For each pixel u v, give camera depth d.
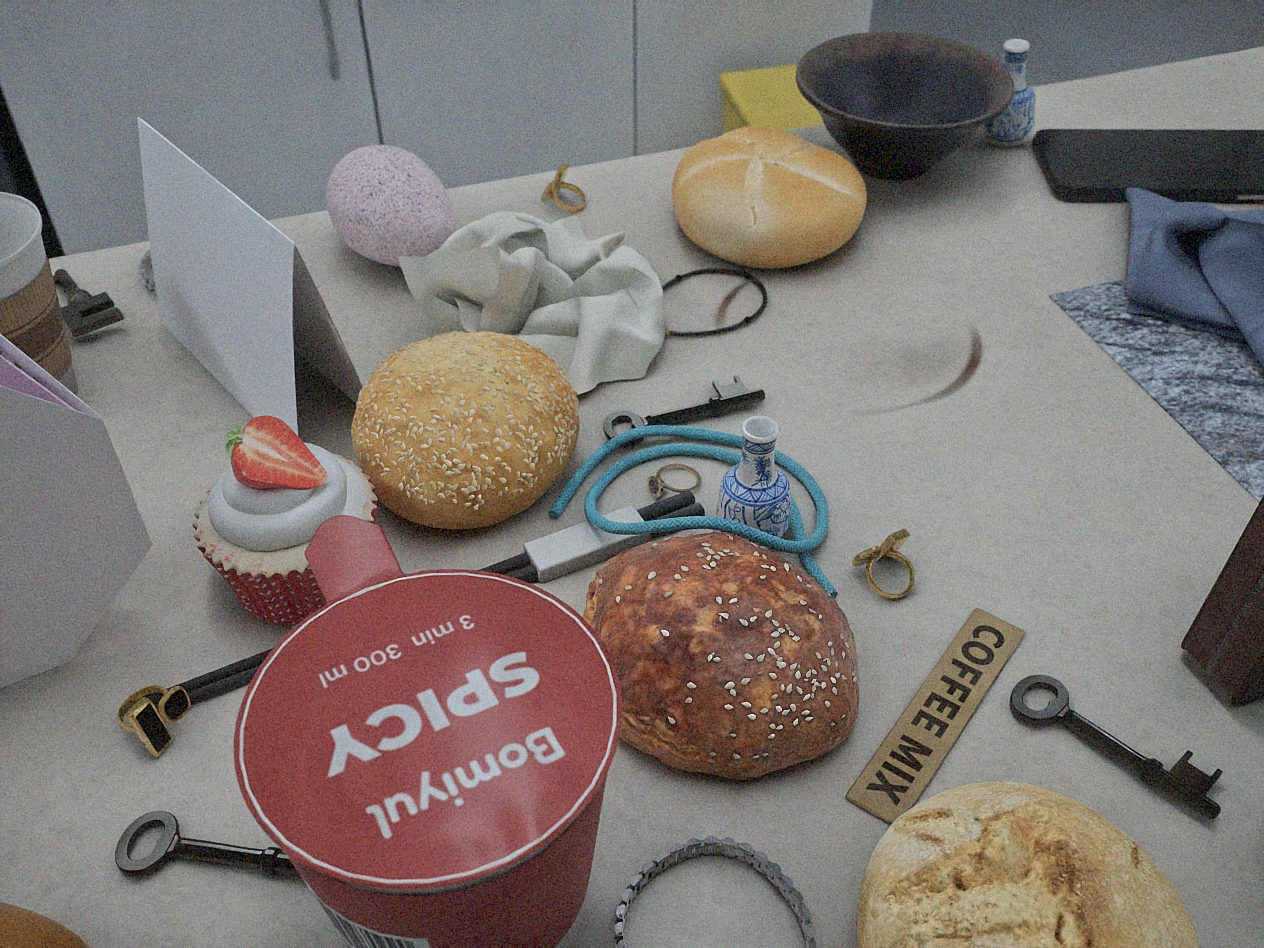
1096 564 0.498
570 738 0.311
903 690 0.453
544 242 0.611
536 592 0.347
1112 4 2.660
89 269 0.658
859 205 0.650
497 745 0.309
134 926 0.389
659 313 0.588
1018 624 0.476
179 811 0.419
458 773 0.304
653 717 0.418
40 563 0.432
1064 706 0.442
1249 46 2.504
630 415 0.561
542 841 0.290
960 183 0.717
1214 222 0.606
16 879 0.401
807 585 0.444
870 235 0.677
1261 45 2.507
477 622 0.339
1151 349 0.600
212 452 0.551
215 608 0.484
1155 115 0.776
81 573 0.443
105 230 1.668
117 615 0.482
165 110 1.588
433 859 0.287
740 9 1.757
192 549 0.508
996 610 0.481
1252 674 0.429
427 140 1.733
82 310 0.615
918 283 0.643
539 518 0.519
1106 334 0.609
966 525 0.515
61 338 0.556
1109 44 2.515
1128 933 0.330
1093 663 0.462
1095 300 0.630
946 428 0.560
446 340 0.521
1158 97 0.794
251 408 0.566
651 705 0.418
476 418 0.491
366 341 0.610
